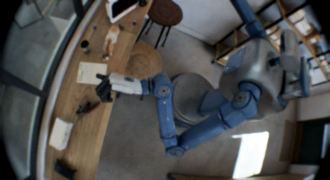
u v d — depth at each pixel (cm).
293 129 266.1
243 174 204.9
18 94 130.7
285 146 248.4
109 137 162.6
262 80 66.8
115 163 159.1
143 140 173.0
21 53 137.4
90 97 70.0
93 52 73.6
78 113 63.4
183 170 179.8
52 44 155.9
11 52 130.0
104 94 57.6
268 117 238.4
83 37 73.0
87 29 74.2
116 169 158.1
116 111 169.7
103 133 69.2
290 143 256.5
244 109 68.3
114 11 70.8
